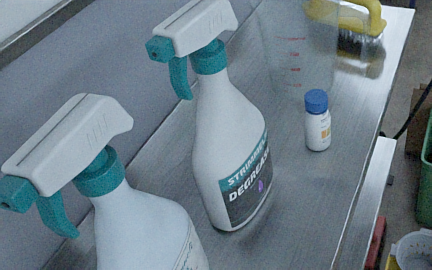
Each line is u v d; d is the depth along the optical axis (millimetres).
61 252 459
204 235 503
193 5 360
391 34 776
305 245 486
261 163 491
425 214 2077
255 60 745
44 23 378
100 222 321
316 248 482
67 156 256
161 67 567
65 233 273
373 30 726
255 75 715
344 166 564
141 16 511
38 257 437
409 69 3054
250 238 497
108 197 304
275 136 611
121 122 302
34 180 237
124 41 492
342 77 697
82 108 274
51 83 411
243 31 763
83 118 268
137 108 537
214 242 496
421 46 3242
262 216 517
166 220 366
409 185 2336
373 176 1005
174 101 611
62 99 426
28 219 416
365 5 714
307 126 559
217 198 455
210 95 407
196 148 431
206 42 364
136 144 549
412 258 1865
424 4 3674
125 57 499
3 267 401
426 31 3381
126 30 492
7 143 380
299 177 556
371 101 651
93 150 278
